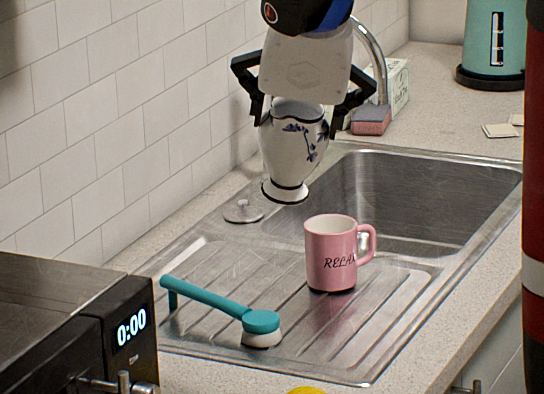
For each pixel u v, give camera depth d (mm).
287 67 1776
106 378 1709
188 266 2495
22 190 2270
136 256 2529
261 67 1786
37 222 2316
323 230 2422
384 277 2430
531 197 1358
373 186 2968
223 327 2282
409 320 2273
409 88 3219
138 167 2568
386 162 2944
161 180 2644
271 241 2561
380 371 2129
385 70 2641
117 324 1713
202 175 2778
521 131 3027
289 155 1850
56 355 1608
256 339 2218
